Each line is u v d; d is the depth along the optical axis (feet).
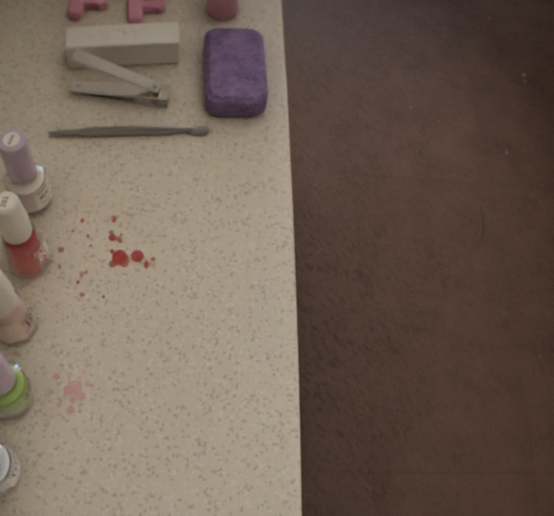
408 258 4.215
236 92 1.695
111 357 1.528
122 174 1.691
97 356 1.529
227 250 1.621
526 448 3.810
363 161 4.458
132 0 1.864
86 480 1.436
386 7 4.973
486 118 4.616
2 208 1.361
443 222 4.309
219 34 1.764
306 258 4.203
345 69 4.734
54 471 1.441
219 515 1.414
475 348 4.016
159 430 1.474
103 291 1.582
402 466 3.773
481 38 4.894
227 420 1.482
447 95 4.677
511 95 4.701
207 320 1.560
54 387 1.503
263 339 1.546
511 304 4.119
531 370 3.973
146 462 1.450
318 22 4.893
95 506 1.418
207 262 1.610
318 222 4.291
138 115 1.755
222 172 1.696
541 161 4.501
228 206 1.662
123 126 1.716
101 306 1.569
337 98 4.638
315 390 3.918
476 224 4.310
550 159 4.510
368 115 4.592
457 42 4.867
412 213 4.327
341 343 4.017
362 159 4.463
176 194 1.672
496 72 4.775
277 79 1.803
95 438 1.466
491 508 3.693
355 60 4.767
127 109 1.761
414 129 4.561
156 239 1.629
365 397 3.907
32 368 1.518
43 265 1.565
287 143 1.730
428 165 4.459
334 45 4.814
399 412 3.878
